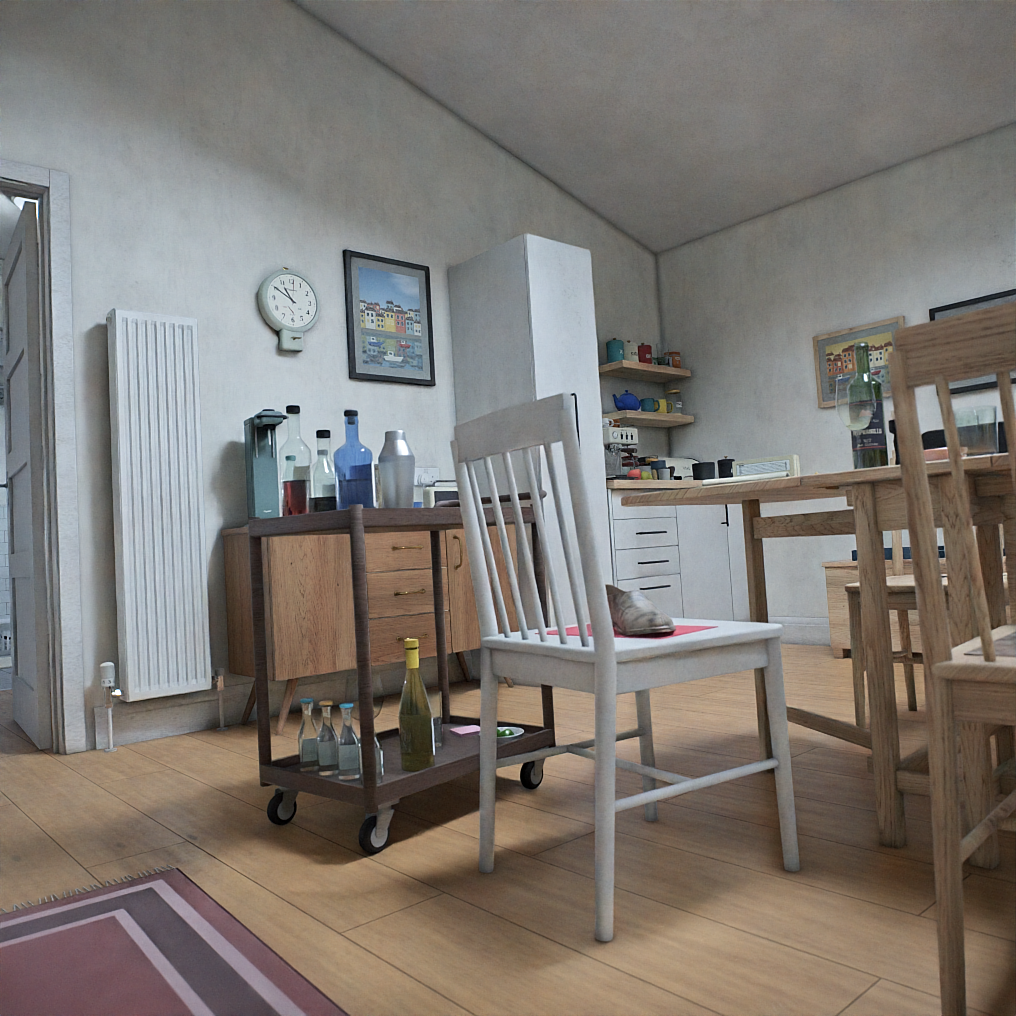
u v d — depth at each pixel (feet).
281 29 12.138
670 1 11.290
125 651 9.679
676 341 17.103
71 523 9.757
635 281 16.979
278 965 4.273
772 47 11.772
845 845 5.468
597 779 4.463
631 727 9.297
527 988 3.945
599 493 12.953
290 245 11.964
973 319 3.257
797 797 6.515
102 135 10.370
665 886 5.012
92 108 10.314
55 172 9.935
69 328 9.909
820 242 14.731
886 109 12.553
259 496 10.718
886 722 5.393
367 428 12.563
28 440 10.045
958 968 3.362
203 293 11.069
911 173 13.529
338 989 4.034
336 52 12.729
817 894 4.762
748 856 5.393
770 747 7.214
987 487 5.216
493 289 12.937
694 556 14.392
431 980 4.071
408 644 6.511
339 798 5.940
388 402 12.846
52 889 5.496
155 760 9.027
